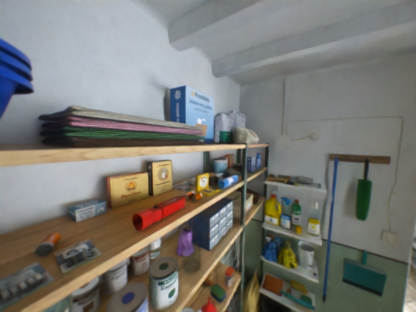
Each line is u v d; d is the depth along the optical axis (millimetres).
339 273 1363
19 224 449
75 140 322
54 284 274
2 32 405
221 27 730
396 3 695
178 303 551
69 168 535
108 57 616
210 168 1314
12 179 433
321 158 1374
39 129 471
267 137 1608
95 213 523
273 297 1442
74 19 523
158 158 850
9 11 412
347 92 1251
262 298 1603
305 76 1395
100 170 615
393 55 1095
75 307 482
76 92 539
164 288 525
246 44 1010
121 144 400
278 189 1571
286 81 1479
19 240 390
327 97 1321
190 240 791
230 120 1252
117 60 644
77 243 382
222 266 1165
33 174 466
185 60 984
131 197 633
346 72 1245
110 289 576
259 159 1478
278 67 1310
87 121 339
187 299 577
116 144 393
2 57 248
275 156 1580
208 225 806
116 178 582
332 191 1310
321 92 1341
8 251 352
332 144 1326
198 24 751
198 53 1085
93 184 598
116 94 648
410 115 1083
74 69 531
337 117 1295
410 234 1121
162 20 808
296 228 1336
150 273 545
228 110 1532
